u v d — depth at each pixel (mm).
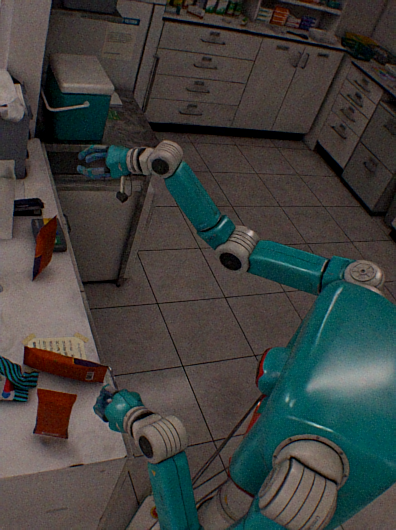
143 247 3071
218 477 2114
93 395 1219
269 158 4315
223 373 2535
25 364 1229
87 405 1195
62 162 2414
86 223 2430
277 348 1037
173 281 2925
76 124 2044
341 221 3882
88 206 2362
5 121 1583
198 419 2304
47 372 1232
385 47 4476
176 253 3109
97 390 1232
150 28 2384
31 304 1372
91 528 1430
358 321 969
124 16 2301
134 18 2323
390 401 838
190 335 2663
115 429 970
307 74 4158
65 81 1921
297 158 4457
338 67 4252
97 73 2043
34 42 1707
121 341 2519
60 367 1196
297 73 4120
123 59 2453
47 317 1354
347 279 1136
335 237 3696
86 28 2283
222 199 3667
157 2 2303
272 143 4542
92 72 2039
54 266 1496
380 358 909
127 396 973
